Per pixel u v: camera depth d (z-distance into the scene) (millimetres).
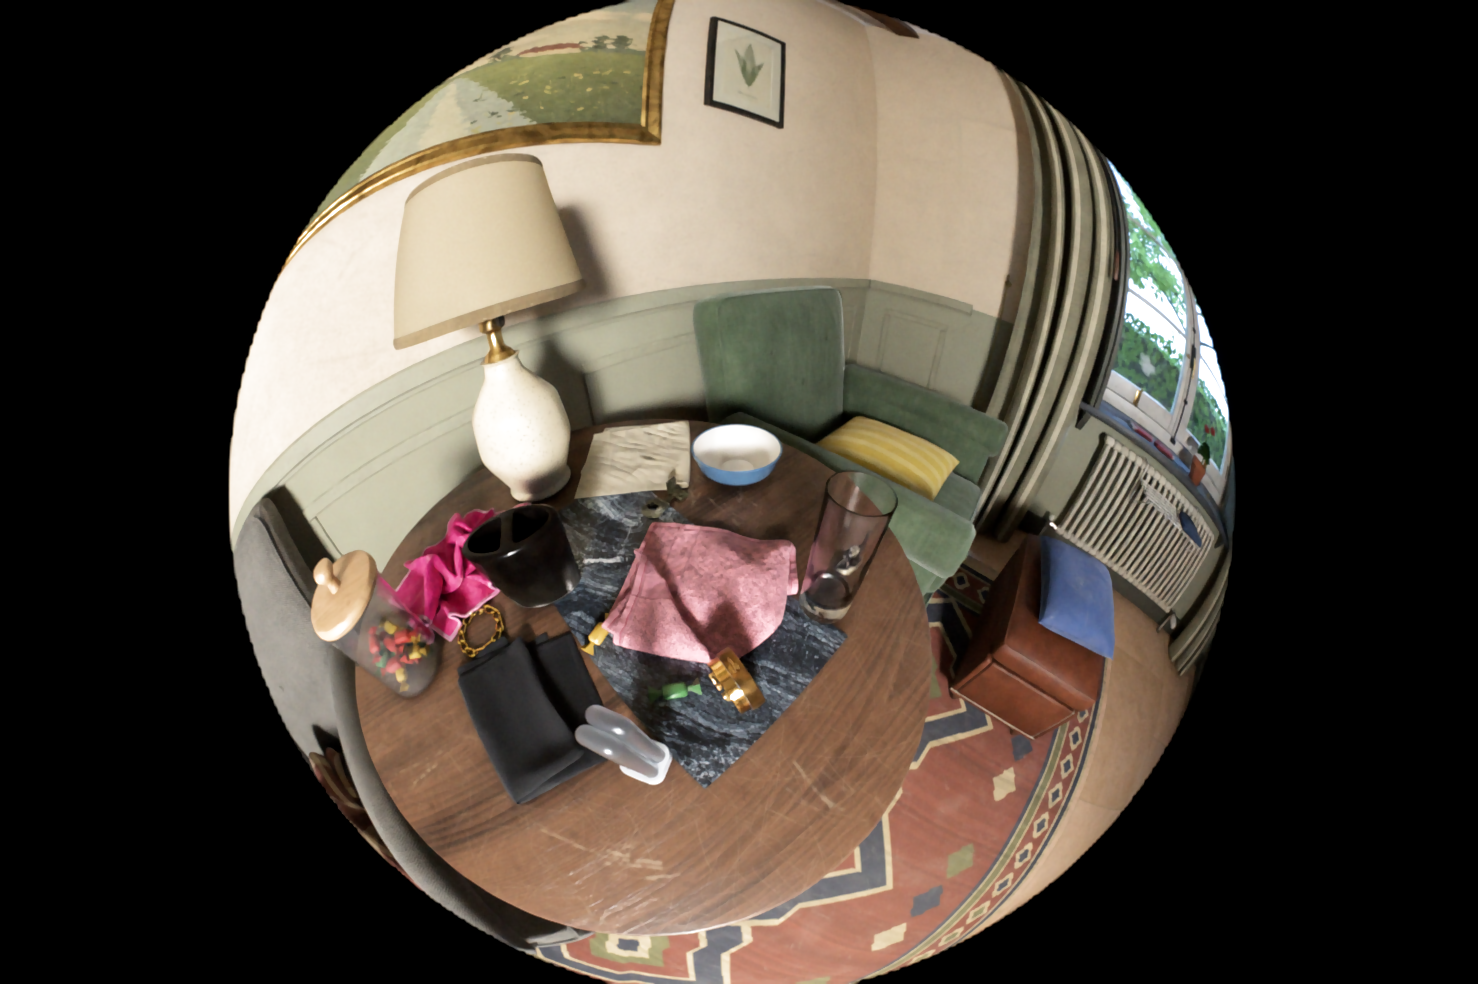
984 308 1158
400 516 541
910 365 1569
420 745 199
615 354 789
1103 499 1041
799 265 1101
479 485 535
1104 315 634
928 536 586
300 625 241
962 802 595
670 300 811
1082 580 600
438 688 257
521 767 207
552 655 309
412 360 450
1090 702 448
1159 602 756
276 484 244
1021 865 306
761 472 488
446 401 542
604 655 316
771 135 706
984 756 691
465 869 106
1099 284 582
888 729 255
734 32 333
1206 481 484
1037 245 759
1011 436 1117
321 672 268
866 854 536
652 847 178
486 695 257
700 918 126
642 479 539
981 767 666
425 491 574
